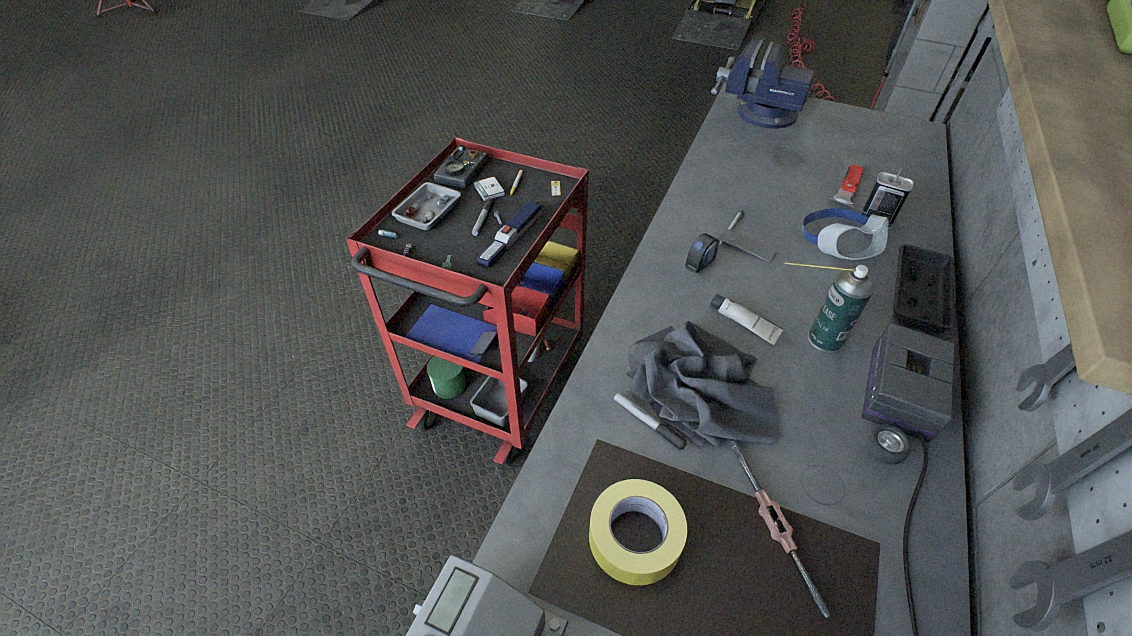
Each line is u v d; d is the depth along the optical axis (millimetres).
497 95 3577
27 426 1941
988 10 2509
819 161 1465
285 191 2877
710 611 740
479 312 1683
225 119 3367
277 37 4186
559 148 3163
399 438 1929
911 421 896
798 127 1581
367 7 4540
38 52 4038
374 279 2449
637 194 2878
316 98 3543
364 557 1661
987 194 1171
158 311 2313
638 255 1212
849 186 1355
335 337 2228
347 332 2245
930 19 2509
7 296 2366
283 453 1886
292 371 2114
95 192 2869
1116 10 569
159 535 1694
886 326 1081
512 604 660
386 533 1710
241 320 2284
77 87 3657
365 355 2169
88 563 1634
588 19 4438
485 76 3755
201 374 2101
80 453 1874
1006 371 873
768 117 1576
